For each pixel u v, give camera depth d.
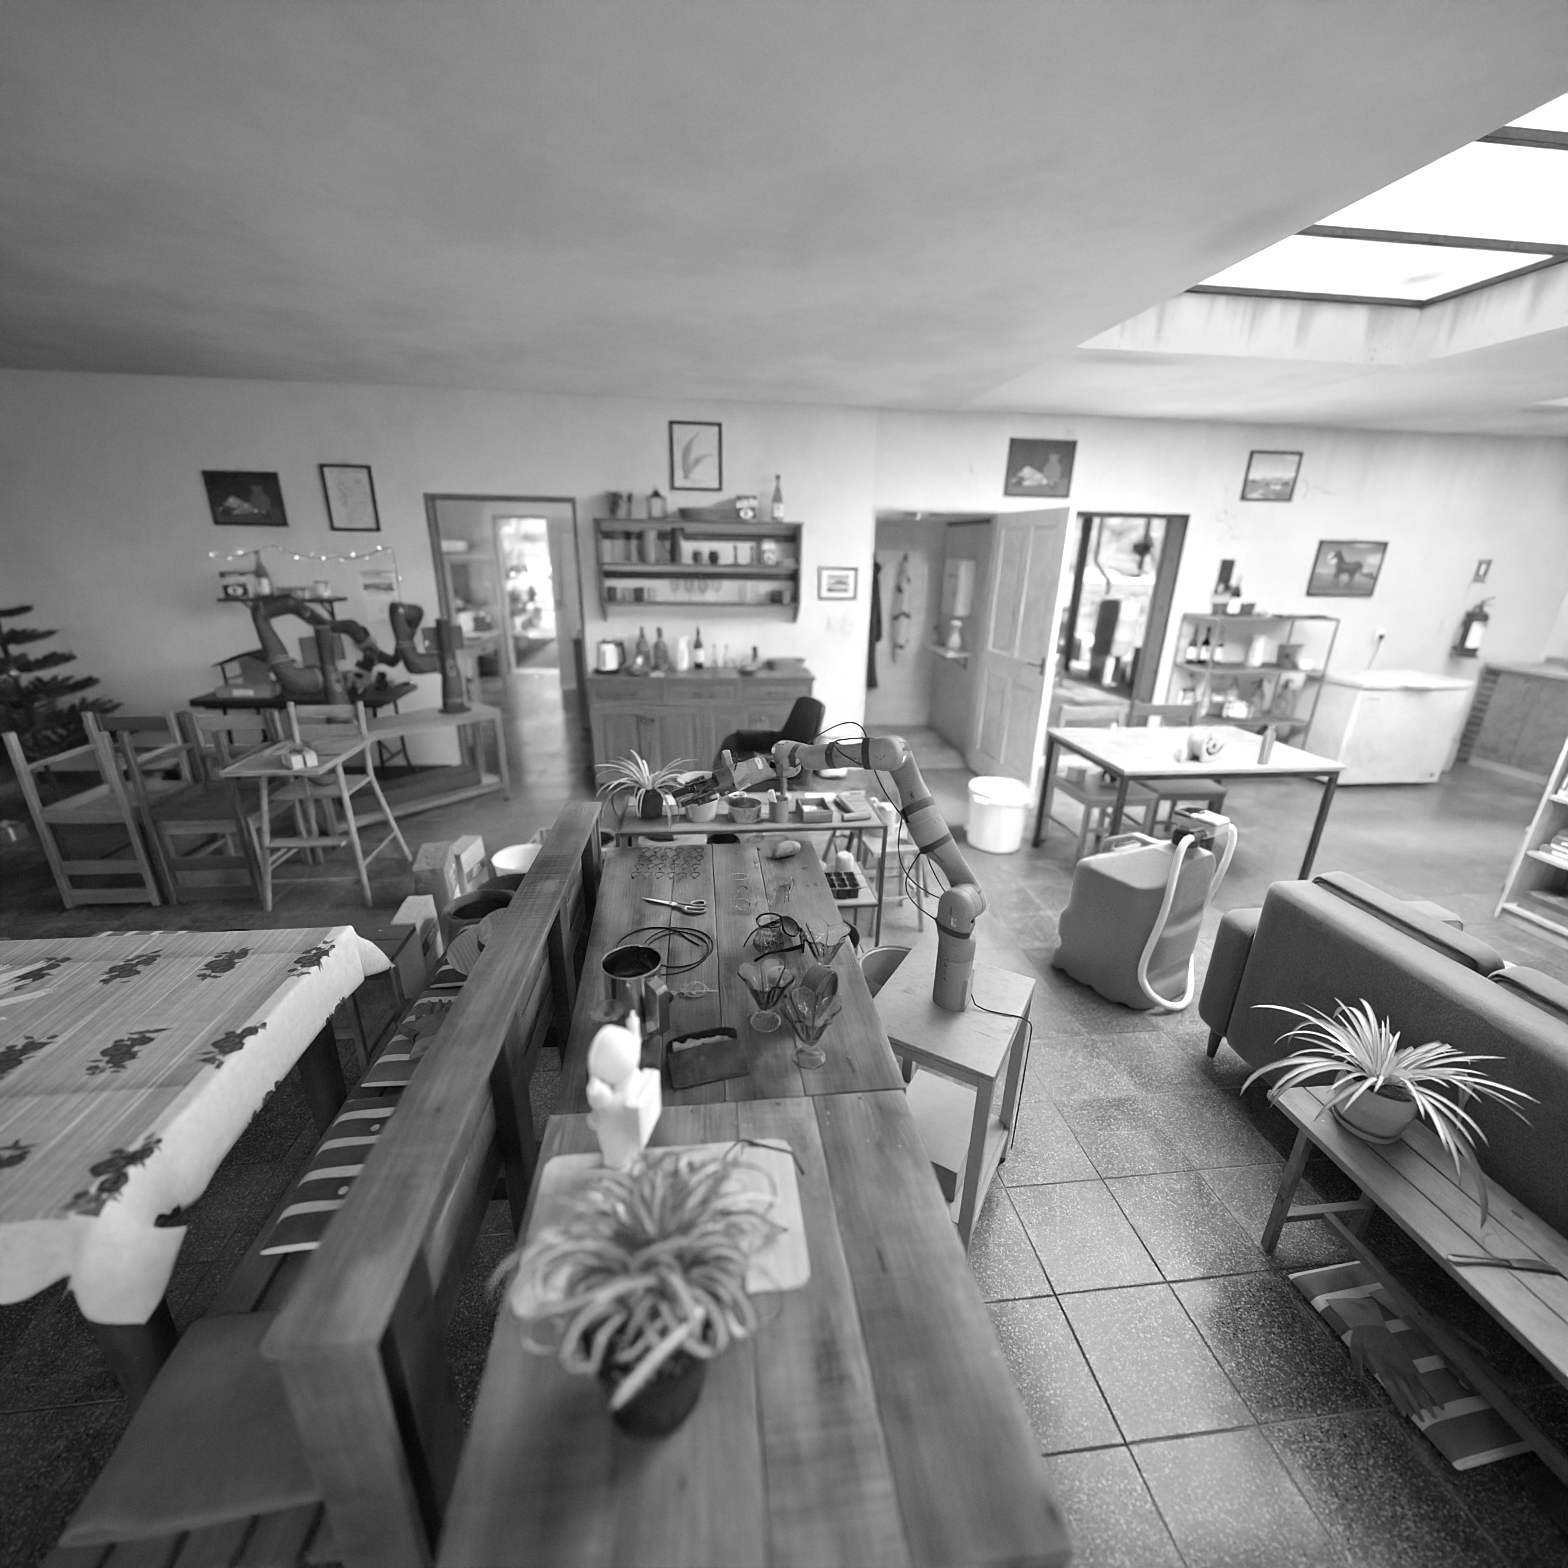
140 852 3.285
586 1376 0.879
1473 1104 1.614
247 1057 1.416
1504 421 4.897
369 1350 0.799
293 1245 1.322
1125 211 1.980
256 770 3.087
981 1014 1.743
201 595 4.740
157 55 1.413
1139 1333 1.636
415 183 1.903
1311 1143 1.711
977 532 5.845
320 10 1.283
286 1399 1.106
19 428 4.313
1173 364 3.584
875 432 4.892
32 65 1.451
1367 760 5.426
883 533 6.502
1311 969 2.035
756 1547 0.732
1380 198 2.455
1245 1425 1.467
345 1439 0.835
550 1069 2.414
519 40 1.349
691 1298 0.727
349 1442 0.837
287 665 3.814
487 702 7.791
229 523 4.601
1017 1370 1.557
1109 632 9.475
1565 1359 1.210
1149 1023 2.711
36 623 4.681
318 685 3.958
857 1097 1.332
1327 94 1.460
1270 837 4.514
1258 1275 1.773
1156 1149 2.140
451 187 1.921
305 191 1.960
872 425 4.875
